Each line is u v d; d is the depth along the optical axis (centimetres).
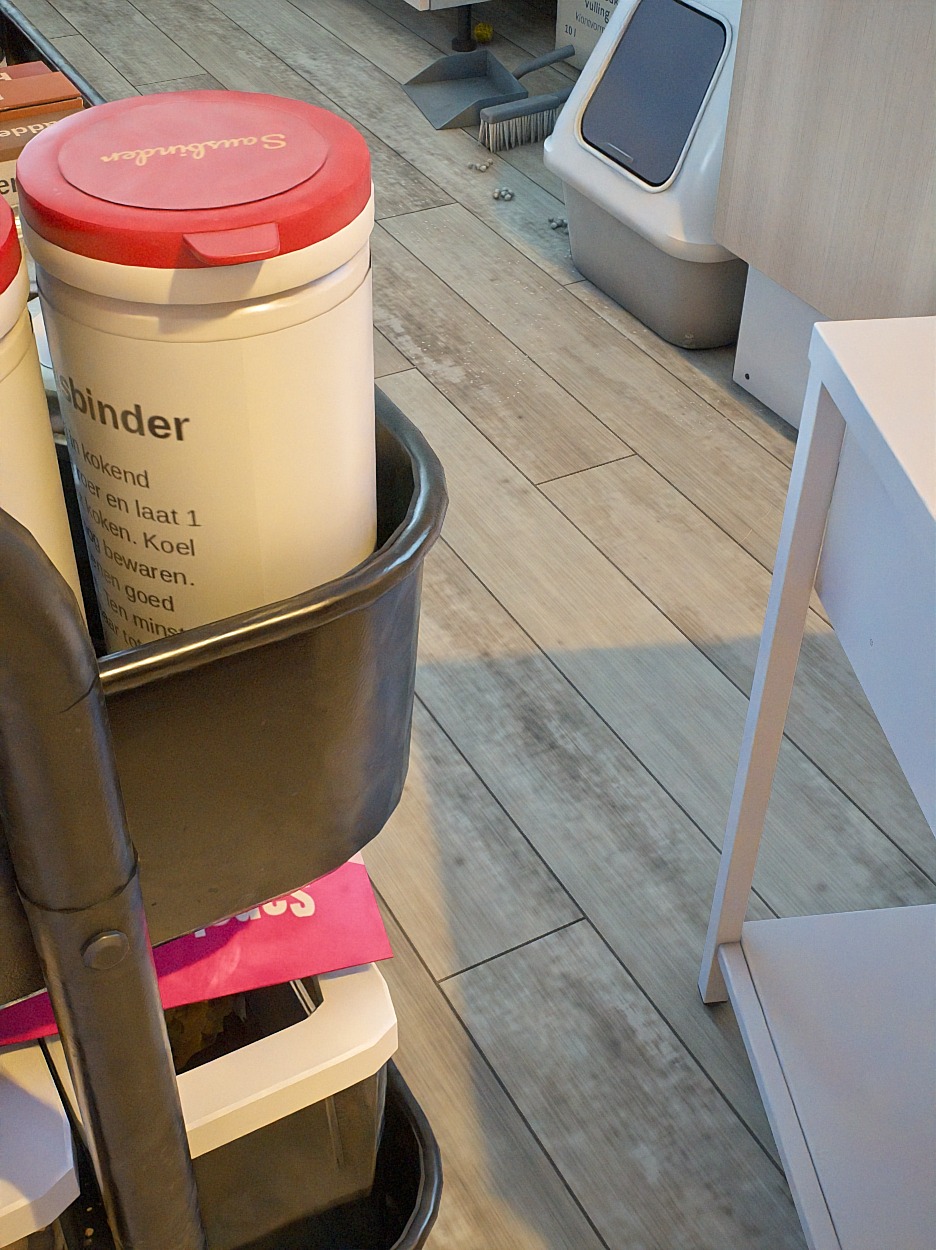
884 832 124.1
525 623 143.7
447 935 115.4
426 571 149.6
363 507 30.0
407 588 30.8
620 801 126.3
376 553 29.3
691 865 121.0
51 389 34.5
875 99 135.7
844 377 72.9
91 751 24.9
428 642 141.4
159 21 269.5
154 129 27.1
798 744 131.7
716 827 124.2
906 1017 101.1
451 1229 97.3
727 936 105.1
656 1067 106.7
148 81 247.6
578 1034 108.7
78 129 27.2
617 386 176.8
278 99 28.4
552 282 196.3
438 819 124.4
